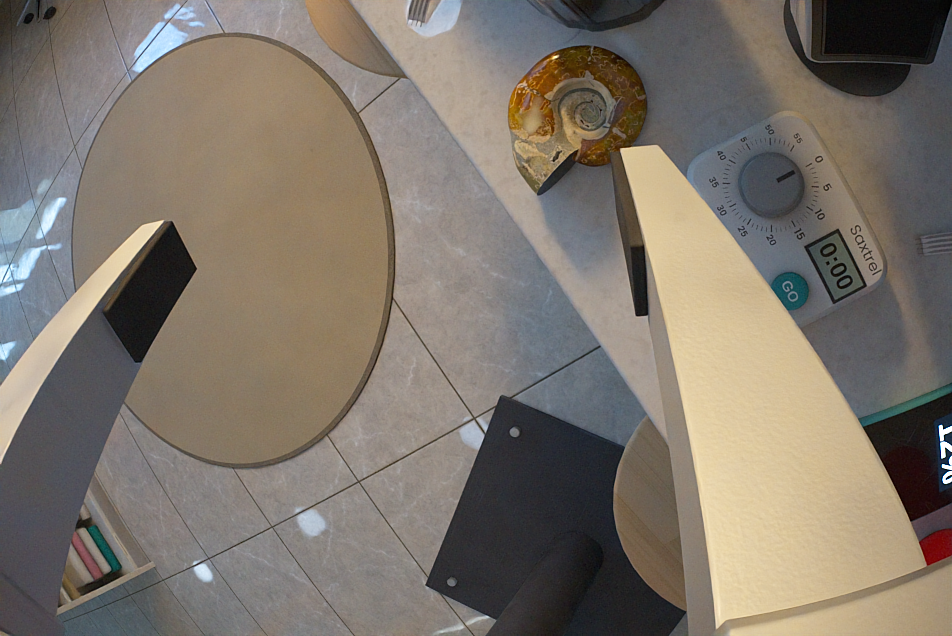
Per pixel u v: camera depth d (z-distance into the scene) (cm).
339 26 66.8
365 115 117.5
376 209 119.0
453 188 113.3
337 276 124.2
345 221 121.8
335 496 133.7
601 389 109.1
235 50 126.3
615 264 31.1
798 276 25.7
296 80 121.5
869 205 26.1
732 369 6.8
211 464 147.0
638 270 9.7
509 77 31.6
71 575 149.9
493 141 32.4
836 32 19.9
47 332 10.5
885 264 24.6
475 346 116.3
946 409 24.7
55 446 9.1
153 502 159.9
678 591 62.3
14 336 181.5
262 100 125.2
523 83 29.7
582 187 31.2
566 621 90.5
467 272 114.8
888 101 24.8
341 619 140.2
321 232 124.1
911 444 25.7
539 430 112.9
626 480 62.8
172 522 158.1
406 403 123.4
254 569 148.3
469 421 119.1
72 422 9.7
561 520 114.0
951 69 22.6
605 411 109.4
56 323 10.7
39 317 171.1
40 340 10.3
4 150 174.7
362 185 119.3
